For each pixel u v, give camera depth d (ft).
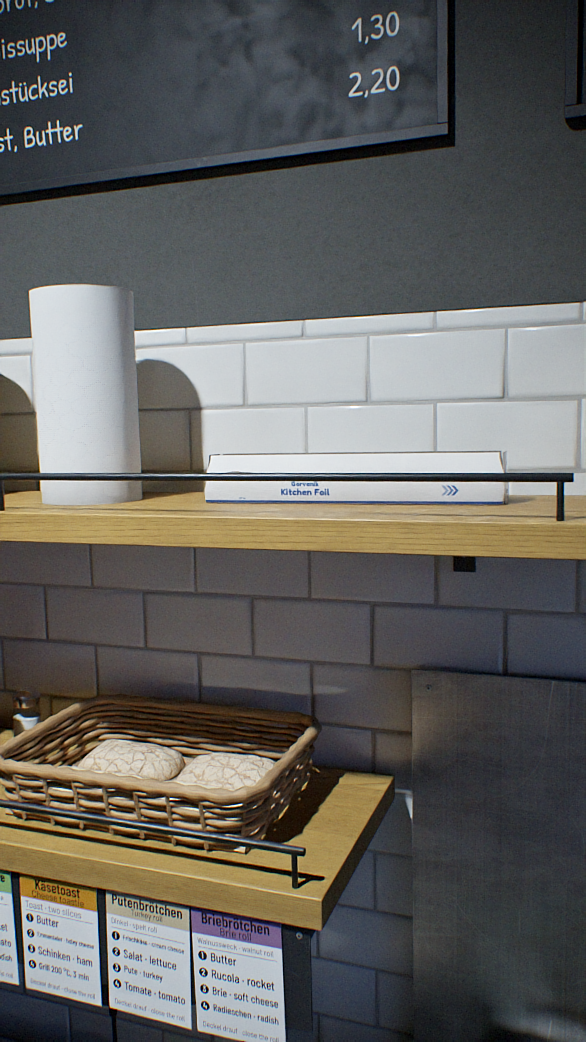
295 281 3.273
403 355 3.165
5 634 3.951
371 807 3.052
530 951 3.205
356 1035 3.571
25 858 2.836
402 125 3.054
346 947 3.538
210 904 2.609
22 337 3.725
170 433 3.534
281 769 2.857
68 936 2.834
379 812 3.103
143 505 2.974
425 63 3.002
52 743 3.341
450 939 3.310
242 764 3.200
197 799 2.696
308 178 3.208
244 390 3.406
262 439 3.398
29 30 3.519
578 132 2.874
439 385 3.133
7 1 3.538
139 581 3.670
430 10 2.975
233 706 3.462
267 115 3.218
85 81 3.460
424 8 2.981
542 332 2.989
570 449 3.006
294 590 3.429
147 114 3.384
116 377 3.038
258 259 3.313
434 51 2.987
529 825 3.150
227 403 3.430
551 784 3.104
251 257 3.322
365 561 3.311
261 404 3.384
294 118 3.184
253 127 3.242
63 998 4.089
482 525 2.320
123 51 3.387
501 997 3.266
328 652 3.410
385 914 3.466
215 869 2.658
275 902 2.530
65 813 2.793
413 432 3.189
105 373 3.010
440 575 3.216
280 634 3.472
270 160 3.229
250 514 2.618
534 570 3.095
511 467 3.082
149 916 2.712
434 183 3.054
